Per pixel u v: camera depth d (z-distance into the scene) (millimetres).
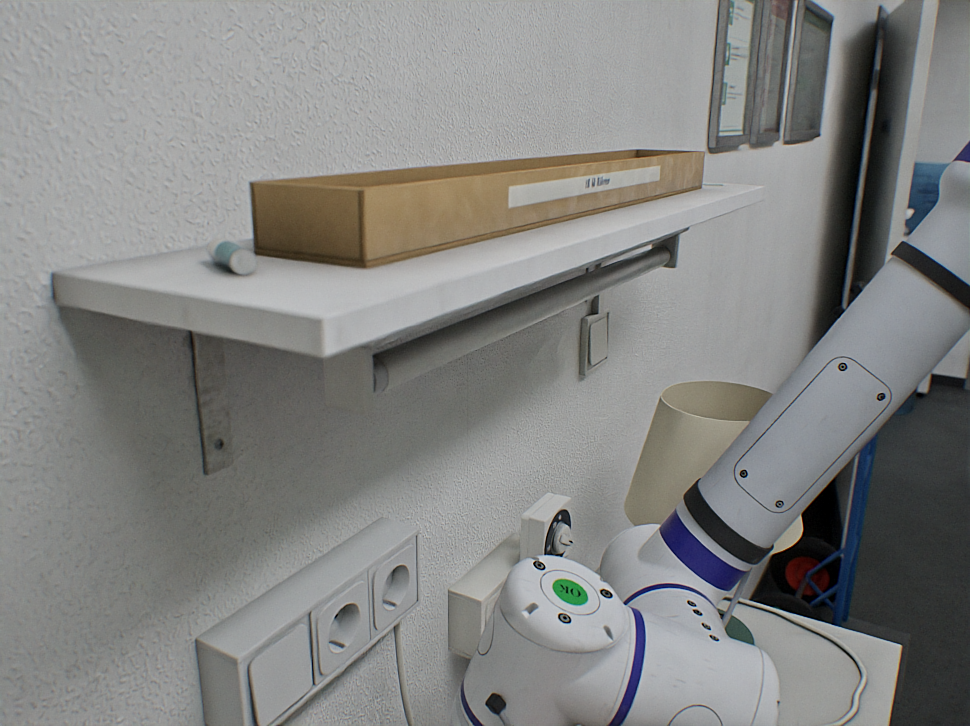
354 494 732
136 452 523
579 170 690
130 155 485
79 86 451
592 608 630
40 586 478
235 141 552
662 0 1191
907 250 678
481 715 648
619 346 1261
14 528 459
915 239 680
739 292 1900
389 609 728
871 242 3015
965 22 4620
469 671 672
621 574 774
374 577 700
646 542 789
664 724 620
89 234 471
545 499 963
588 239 592
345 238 467
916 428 4420
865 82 3227
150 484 536
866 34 3051
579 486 1208
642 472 1055
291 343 370
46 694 492
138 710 556
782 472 705
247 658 583
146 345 517
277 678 608
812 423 694
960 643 2603
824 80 2360
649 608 702
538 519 916
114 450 508
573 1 948
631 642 629
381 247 473
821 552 2708
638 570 761
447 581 905
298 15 583
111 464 508
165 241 517
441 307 437
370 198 458
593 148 1061
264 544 640
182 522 565
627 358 1301
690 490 765
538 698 619
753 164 1825
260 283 424
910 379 678
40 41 428
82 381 482
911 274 668
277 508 646
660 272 1377
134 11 473
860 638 1154
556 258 550
